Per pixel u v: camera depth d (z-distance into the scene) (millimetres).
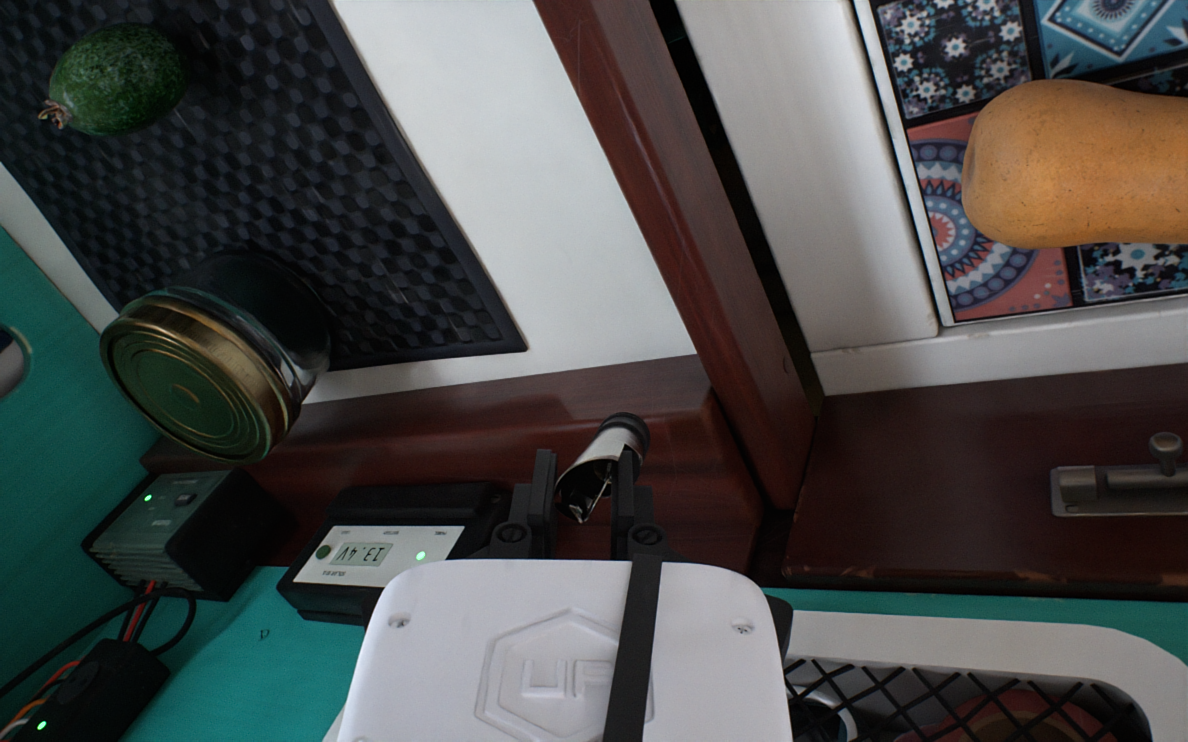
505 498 430
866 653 254
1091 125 252
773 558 369
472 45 327
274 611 491
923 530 325
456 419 436
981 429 354
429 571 209
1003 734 232
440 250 402
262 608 499
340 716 331
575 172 347
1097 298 334
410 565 417
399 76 349
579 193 354
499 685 175
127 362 421
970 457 344
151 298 403
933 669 243
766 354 360
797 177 350
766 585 359
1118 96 257
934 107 310
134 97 349
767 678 180
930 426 369
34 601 531
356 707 173
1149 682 212
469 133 355
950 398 377
